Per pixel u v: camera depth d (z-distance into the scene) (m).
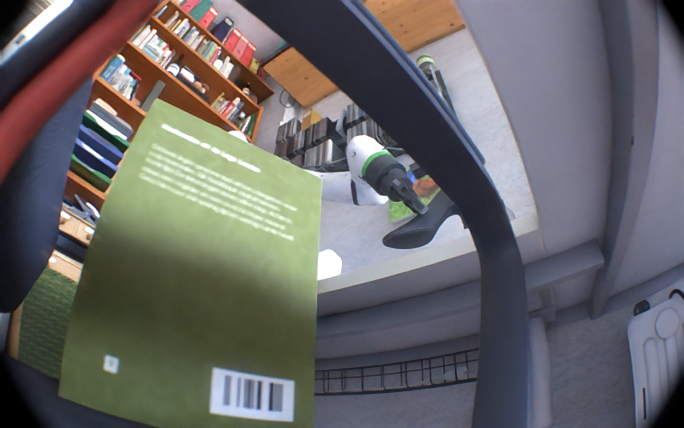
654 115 0.143
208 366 0.263
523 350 0.196
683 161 0.216
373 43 0.169
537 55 0.162
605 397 0.537
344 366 0.853
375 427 0.873
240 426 0.250
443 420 0.775
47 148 0.287
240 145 0.404
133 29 0.122
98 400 0.179
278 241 0.380
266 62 1.769
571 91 0.179
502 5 0.140
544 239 0.342
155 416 0.206
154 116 0.335
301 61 1.750
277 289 0.351
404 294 0.463
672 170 0.230
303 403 0.303
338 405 0.983
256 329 0.313
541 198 0.278
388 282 0.426
